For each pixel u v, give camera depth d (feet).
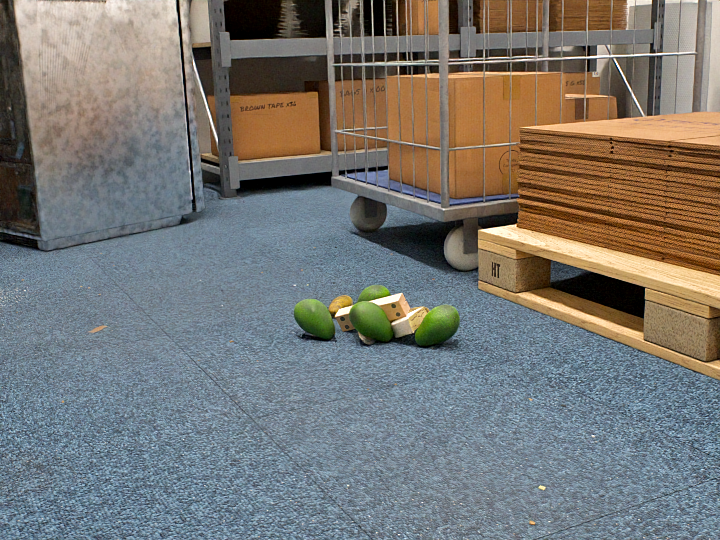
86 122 8.775
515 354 5.314
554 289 6.438
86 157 8.828
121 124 9.078
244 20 11.499
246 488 3.781
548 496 3.621
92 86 8.771
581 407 4.500
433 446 4.118
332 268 7.619
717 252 5.105
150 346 5.712
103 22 8.767
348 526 3.447
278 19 12.004
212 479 3.873
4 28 8.320
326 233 9.123
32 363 5.468
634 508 3.503
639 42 14.226
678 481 3.706
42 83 8.372
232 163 11.499
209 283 7.262
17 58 8.358
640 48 15.374
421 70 14.550
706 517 3.418
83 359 5.508
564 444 4.089
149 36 9.187
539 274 6.424
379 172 9.030
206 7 12.736
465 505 3.574
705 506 3.499
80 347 5.743
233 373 5.167
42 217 8.559
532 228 6.550
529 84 7.238
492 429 4.278
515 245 6.273
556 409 4.487
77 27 8.564
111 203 9.116
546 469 3.853
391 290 6.845
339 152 12.398
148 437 4.330
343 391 4.830
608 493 3.628
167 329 6.060
